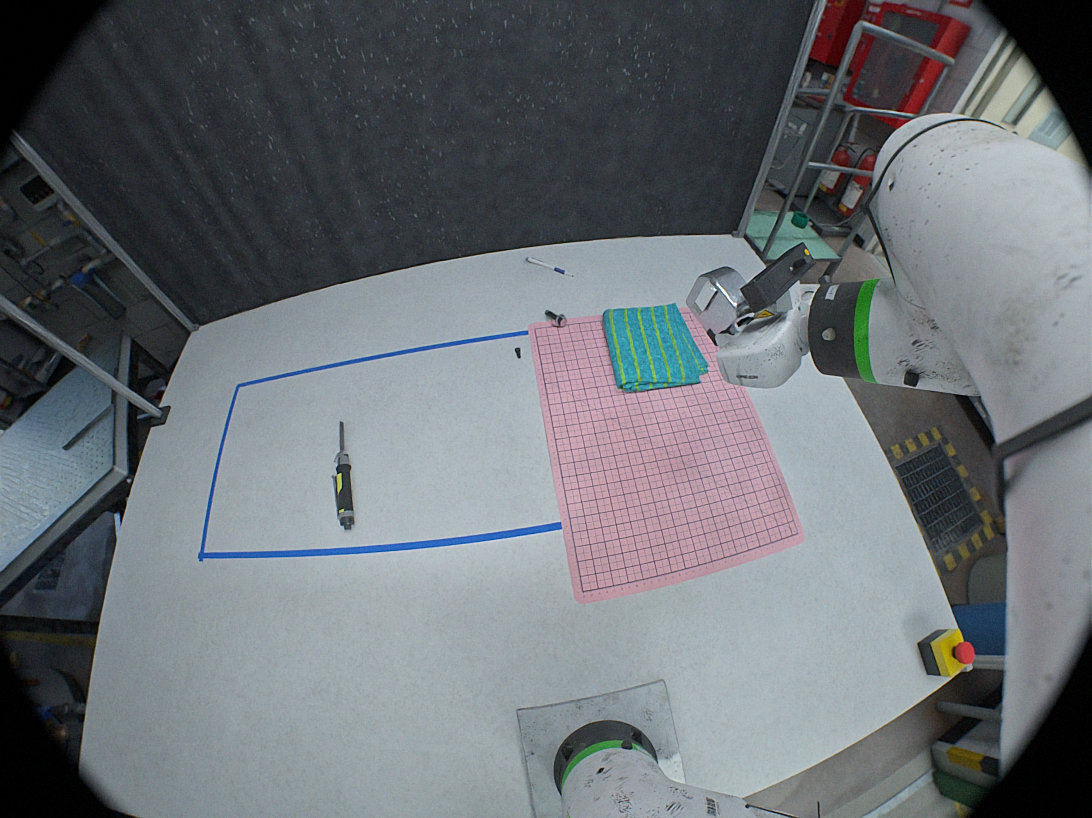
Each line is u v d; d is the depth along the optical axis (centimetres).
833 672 43.6
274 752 38.9
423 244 94.0
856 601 49.3
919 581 48.9
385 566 57.6
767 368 33.2
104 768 31.2
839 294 28.0
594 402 73.2
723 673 46.4
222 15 35.8
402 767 39.8
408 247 93.4
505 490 64.8
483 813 36.4
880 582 50.3
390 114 62.3
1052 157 6.8
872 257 224.8
